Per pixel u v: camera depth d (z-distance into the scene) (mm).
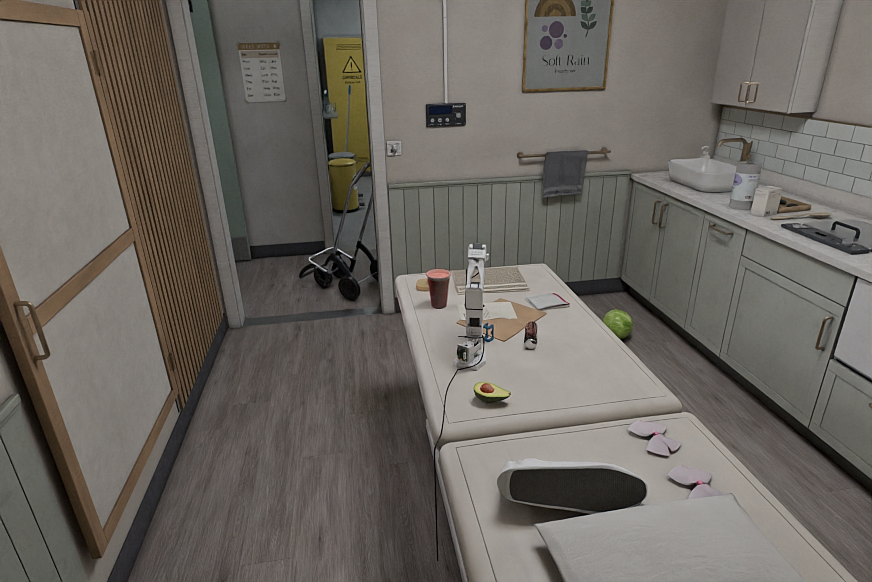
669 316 3304
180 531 2036
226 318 3510
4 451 1279
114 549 1786
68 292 1544
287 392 2855
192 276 2835
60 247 1539
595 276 3845
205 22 3933
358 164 7606
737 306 2708
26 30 1464
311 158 4486
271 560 1912
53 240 1507
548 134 3396
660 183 3317
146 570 1885
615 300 3804
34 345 1363
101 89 1871
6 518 1266
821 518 2032
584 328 1928
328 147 7889
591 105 3371
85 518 1540
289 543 1976
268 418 2655
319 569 1875
